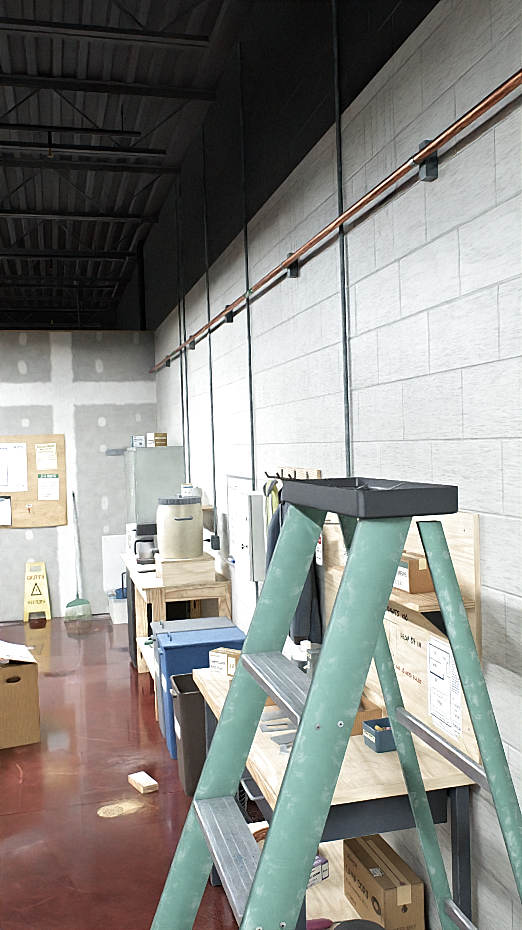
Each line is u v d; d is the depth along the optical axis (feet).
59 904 10.644
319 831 3.957
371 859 8.895
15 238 29.476
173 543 17.829
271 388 14.137
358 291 10.011
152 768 15.072
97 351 29.149
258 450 15.199
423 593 7.766
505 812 4.214
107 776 14.767
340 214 10.353
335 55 10.300
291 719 4.135
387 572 4.080
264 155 14.010
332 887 9.541
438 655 8.107
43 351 28.685
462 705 7.660
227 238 17.108
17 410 28.502
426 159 7.837
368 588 4.052
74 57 16.200
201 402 20.797
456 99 7.467
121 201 25.451
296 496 5.039
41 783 14.543
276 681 4.621
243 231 15.703
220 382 18.372
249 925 3.859
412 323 8.558
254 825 11.160
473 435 7.404
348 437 10.431
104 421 29.255
